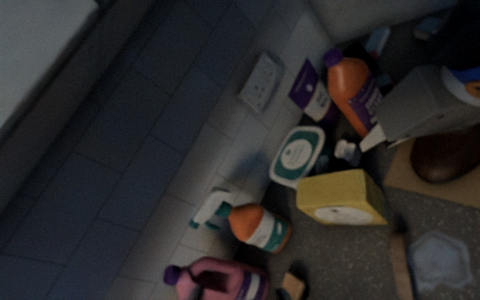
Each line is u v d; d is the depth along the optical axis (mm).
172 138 505
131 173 464
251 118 625
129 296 488
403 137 292
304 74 546
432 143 384
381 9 621
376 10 630
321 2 684
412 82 244
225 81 566
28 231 381
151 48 460
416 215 386
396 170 442
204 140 550
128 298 487
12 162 192
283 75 676
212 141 563
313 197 414
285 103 693
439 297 320
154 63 467
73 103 306
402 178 427
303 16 697
